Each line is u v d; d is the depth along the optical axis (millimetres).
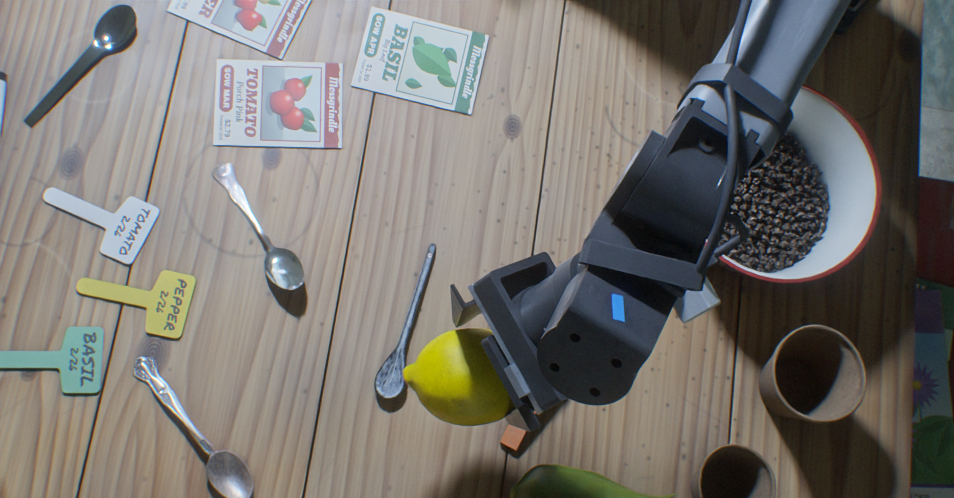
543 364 685
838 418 950
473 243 1027
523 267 805
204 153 1018
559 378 686
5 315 958
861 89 1120
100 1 1044
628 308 671
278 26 1057
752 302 1046
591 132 1071
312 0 1071
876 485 1014
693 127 679
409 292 1007
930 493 1319
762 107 673
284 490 949
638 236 698
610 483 942
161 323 970
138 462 940
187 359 967
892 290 1067
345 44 1063
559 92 1078
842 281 1063
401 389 974
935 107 1985
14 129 1002
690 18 1117
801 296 1053
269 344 980
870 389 1038
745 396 1021
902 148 1108
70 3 1039
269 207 1012
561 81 1081
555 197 1049
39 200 988
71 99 1015
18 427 935
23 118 1005
